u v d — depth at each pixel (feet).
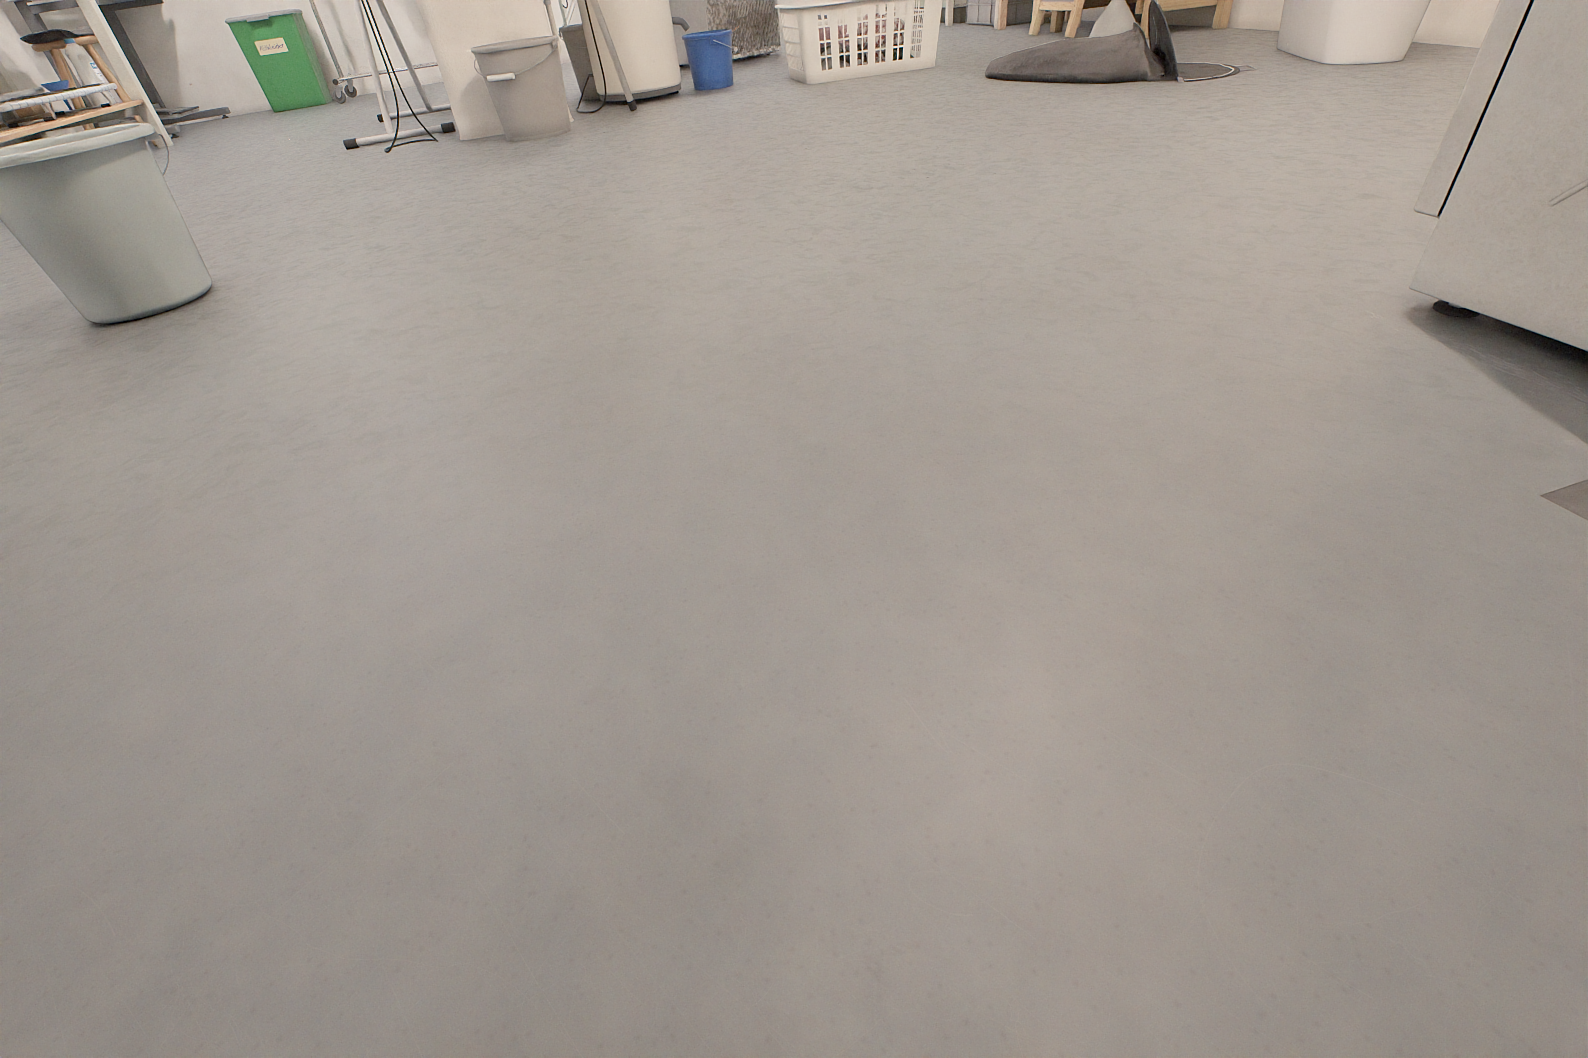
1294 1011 0.928
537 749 1.384
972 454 2.032
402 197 5.776
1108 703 1.337
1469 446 1.837
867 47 8.946
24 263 5.473
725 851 1.186
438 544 1.947
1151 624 1.477
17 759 1.486
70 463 2.579
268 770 1.404
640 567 1.785
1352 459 1.843
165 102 14.331
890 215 3.961
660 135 6.826
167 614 1.824
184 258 3.965
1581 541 1.533
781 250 3.658
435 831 1.265
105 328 3.850
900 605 1.593
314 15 14.230
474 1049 0.991
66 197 3.444
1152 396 2.184
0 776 1.454
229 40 14.068
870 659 1.480
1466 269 2.265
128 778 1.420
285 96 13.978
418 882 1.193
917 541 1.759
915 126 5.932
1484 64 2.071
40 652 1.755
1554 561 1.496
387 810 1.308
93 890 1.232
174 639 1.744
